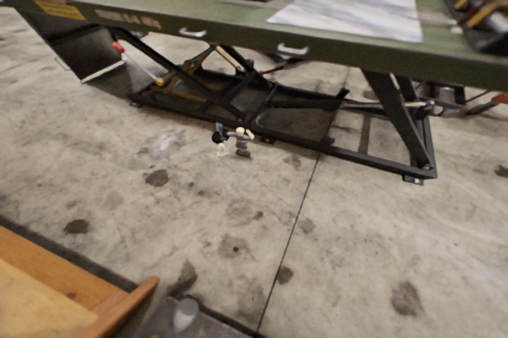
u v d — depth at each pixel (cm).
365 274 51.4
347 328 44.5
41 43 141.9
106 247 54.6
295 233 57.9
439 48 28.5
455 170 74.0
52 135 82.2
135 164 73.2
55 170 70.9
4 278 33.7
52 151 76.6
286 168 73.2
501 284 50.5
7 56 127.9
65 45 84.6
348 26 33.2
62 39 80.0
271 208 62.9
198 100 97.4
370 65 32.7
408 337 43.7
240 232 57.8
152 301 47.0
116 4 40.3
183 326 33.2
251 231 58.1
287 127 88.0
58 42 79.6
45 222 58.8
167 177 69.8
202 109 89.8
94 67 108.5
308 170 72.8
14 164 72.3
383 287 49.6
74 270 41.2
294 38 32.7
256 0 43.2
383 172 72.8
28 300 31.8
